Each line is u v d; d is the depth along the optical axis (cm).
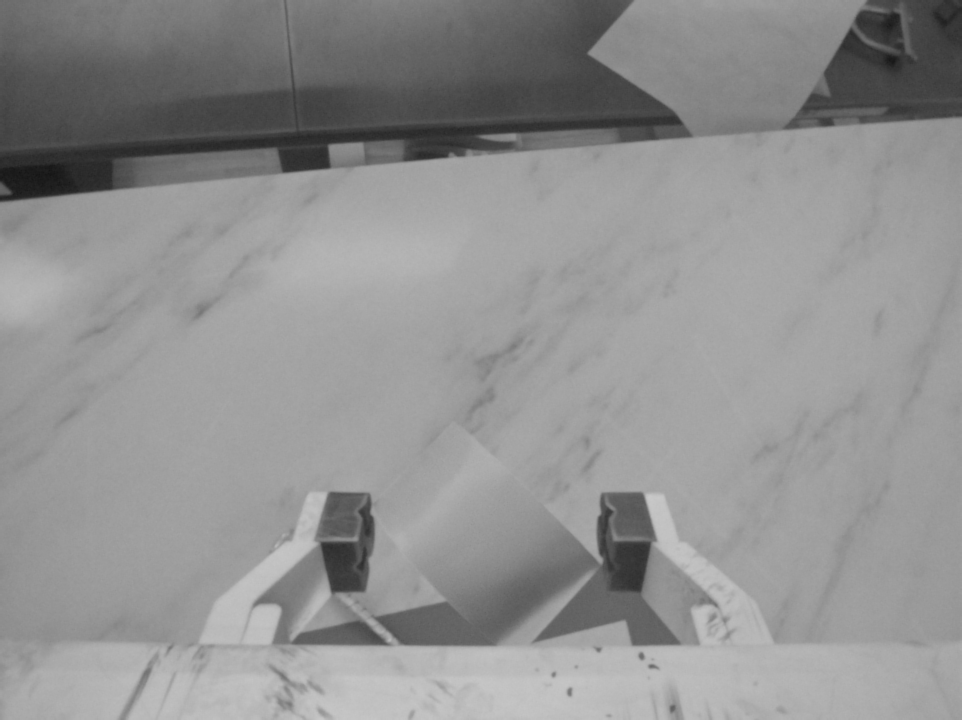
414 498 14.5
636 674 10.5
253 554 39.3
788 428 47.2
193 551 38.9
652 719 9.9
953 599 44.7
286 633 12.7
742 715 9.9
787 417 47.5
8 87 55.2
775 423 47.2
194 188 46.9
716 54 68.1
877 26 73.7
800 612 42.8
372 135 64.1
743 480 45.4
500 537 13.6
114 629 36.9
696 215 52.4
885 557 45.0
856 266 53.0
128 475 39.8
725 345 48.8
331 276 46.1
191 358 42.7
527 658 10.8
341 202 48.2
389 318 45.7
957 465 48.2
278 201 47.5
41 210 44.7
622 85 64.9
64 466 39.4
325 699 10.2
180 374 42.3
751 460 46.0
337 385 43.5
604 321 48.0
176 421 41.3
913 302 52.7
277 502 40.5
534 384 45.6
